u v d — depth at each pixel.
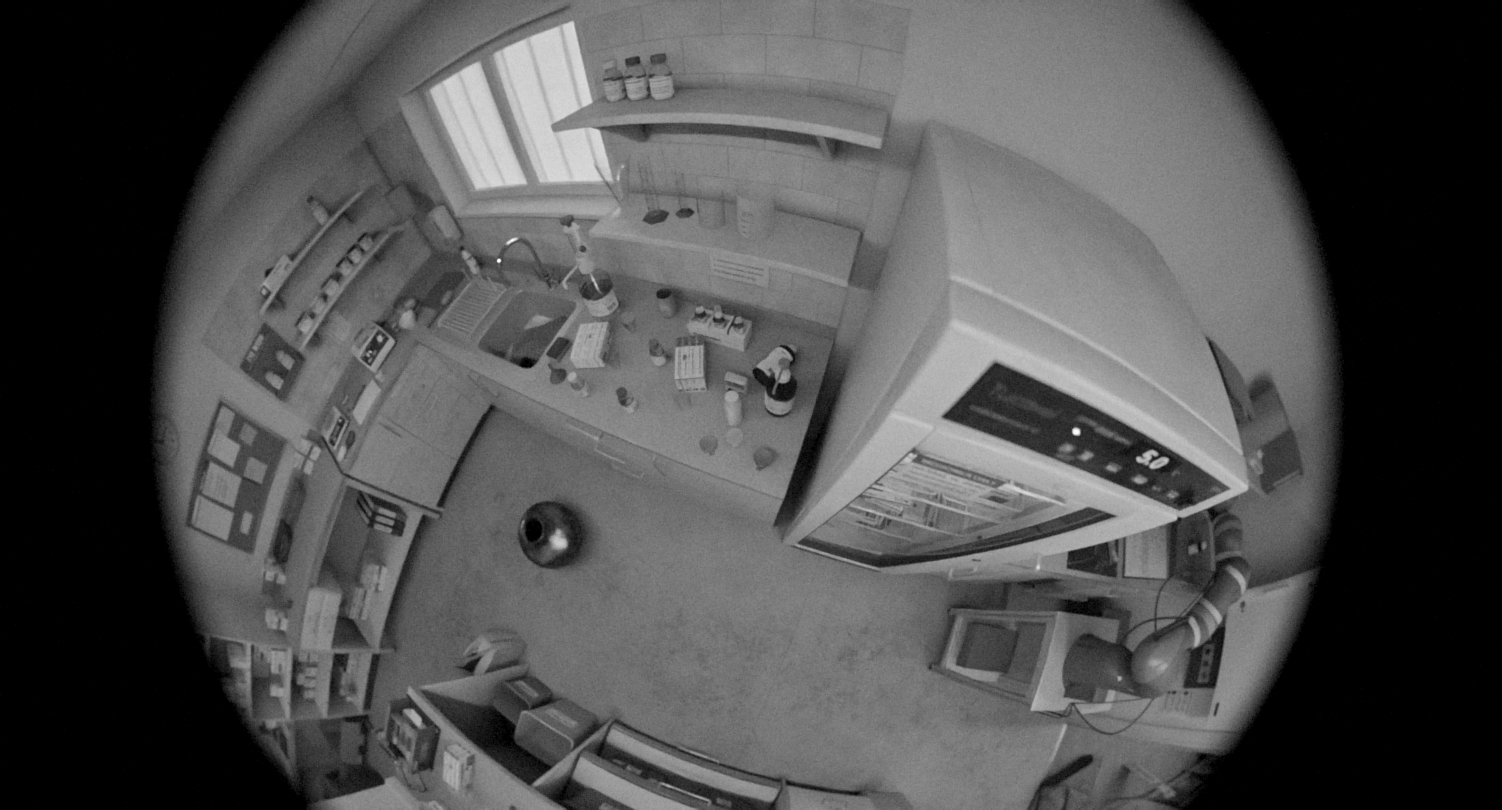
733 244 0.802
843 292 1.050
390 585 1.344
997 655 1.193
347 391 1.226
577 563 1.721
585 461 2.011
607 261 1.305
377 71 0.446
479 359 1.265
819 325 1.215
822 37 0.433
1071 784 0.640
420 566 1.609
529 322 1.586
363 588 1.215
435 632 1.405
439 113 0.837
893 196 0.716
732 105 0.515
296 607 0.580
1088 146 0.360
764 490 1.009
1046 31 0.222
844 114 0.496
